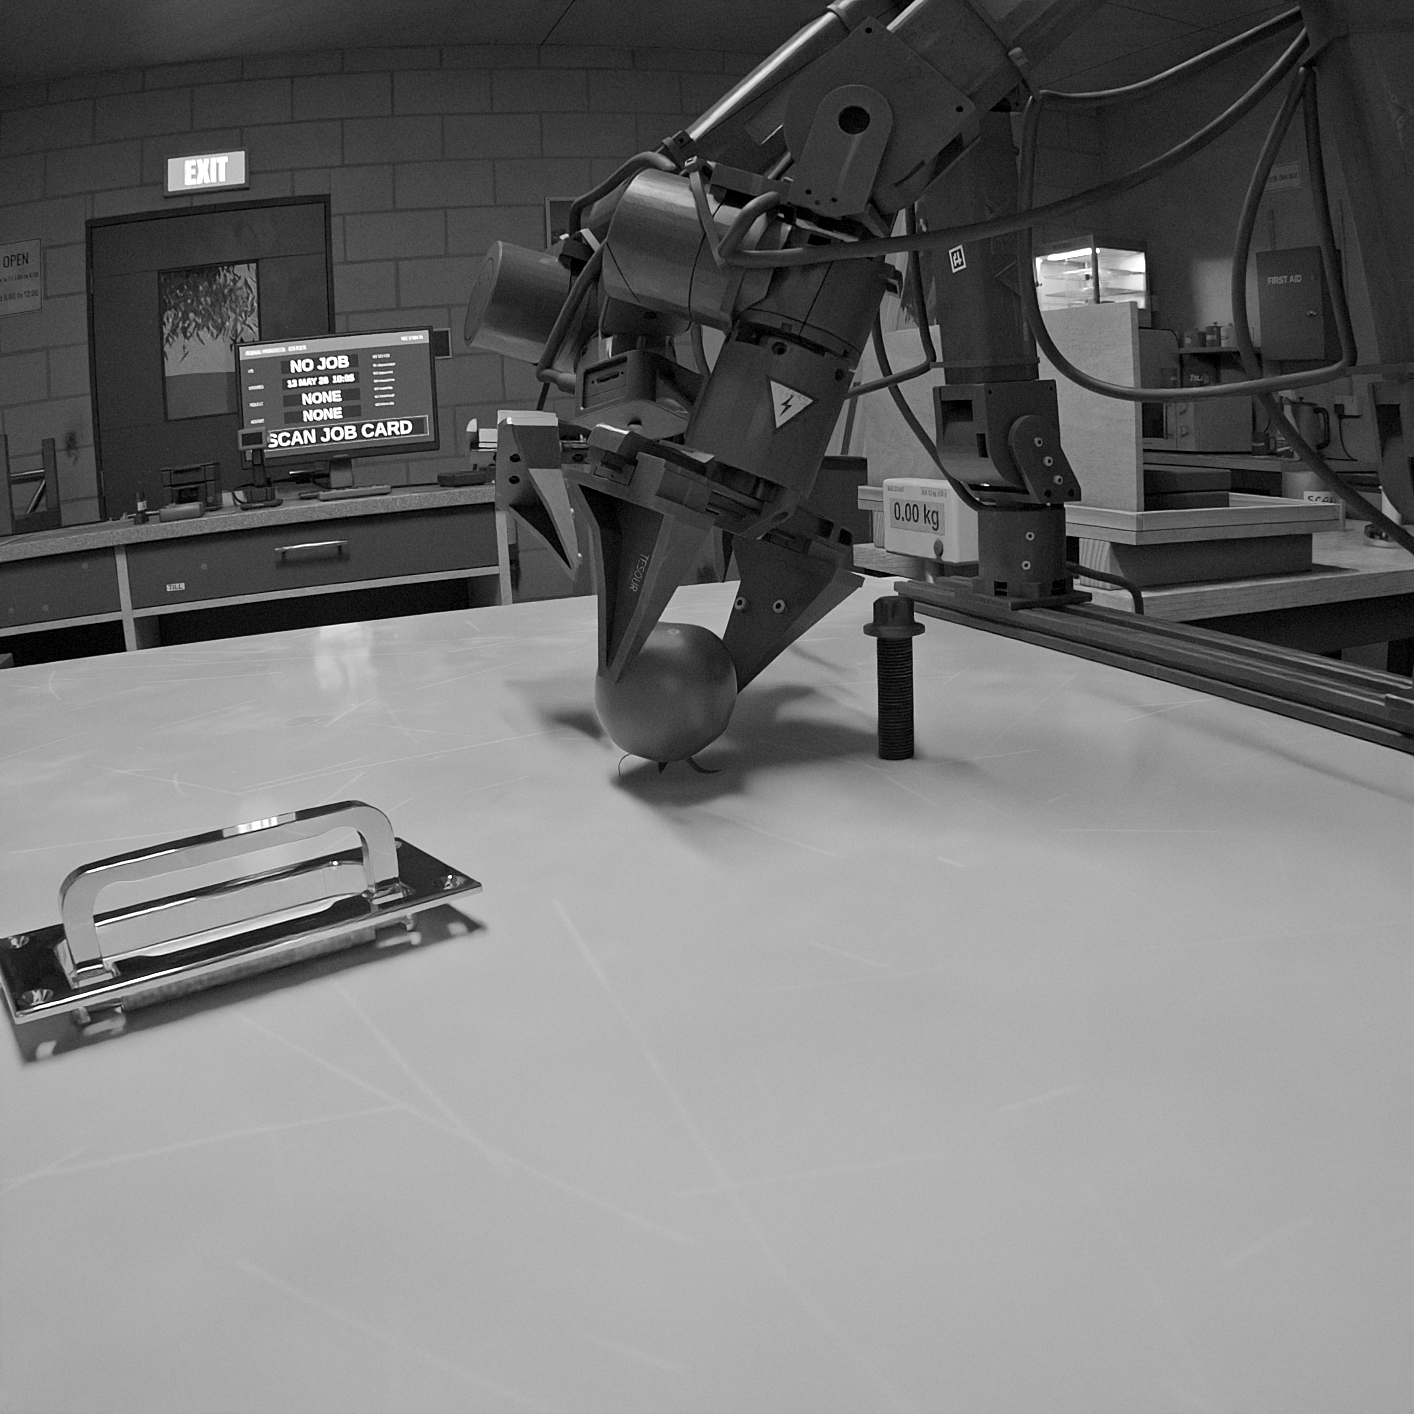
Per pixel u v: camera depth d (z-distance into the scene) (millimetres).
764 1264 203
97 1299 184
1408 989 275
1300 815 413
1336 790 436
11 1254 193
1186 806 434
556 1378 174
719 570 574
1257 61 4186
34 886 401
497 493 599
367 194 4202
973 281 721
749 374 473
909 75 432
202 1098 261
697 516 446
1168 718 560
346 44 3950
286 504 2678
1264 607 1404
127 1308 183
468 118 4270
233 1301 189
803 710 616
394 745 587
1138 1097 246
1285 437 512
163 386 4086
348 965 337
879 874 391
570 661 776
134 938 338
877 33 431
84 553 2378
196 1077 271
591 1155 241
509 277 601
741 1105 259
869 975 319
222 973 321
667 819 458
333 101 4067
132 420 4061
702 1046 286
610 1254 207
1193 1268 187
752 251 460
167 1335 177
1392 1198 194
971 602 818
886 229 501
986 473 757
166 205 3928
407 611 3182
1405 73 381
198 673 814
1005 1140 236
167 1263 198
